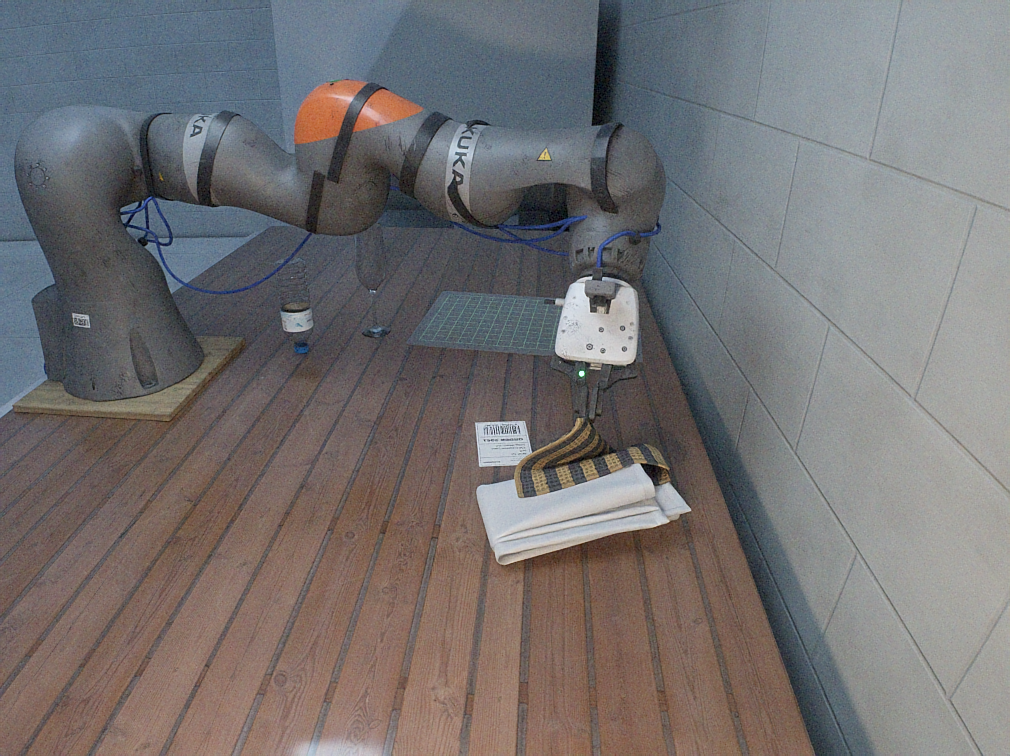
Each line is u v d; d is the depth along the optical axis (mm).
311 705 542
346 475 847
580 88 2532
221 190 880
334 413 988
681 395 1055
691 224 1441
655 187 776
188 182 868
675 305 1580
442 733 522
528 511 728
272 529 747
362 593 662
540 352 1189
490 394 1049
